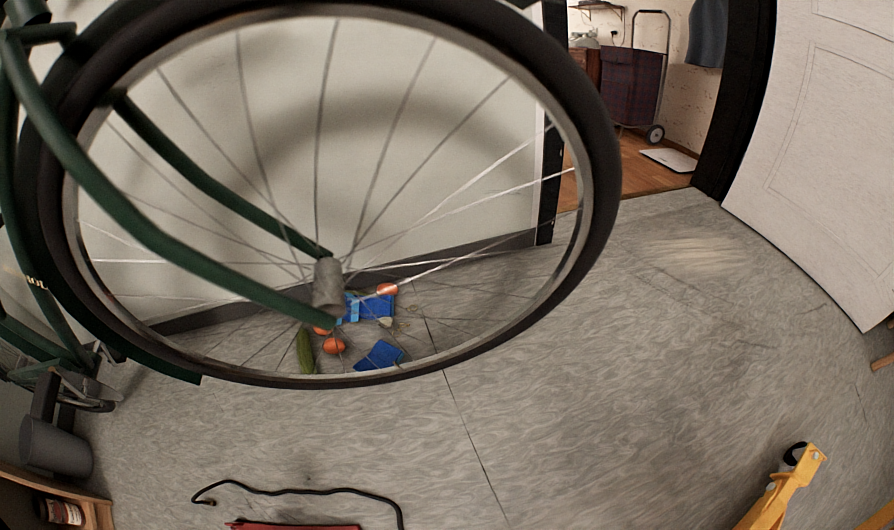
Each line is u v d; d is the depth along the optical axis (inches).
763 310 22.83
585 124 8.83
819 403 12.80
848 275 17.73
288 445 18.48
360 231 26.01
